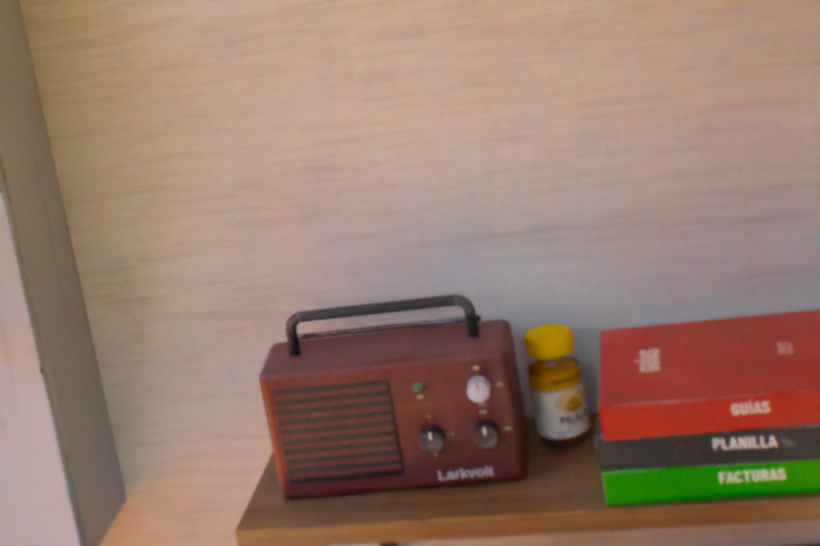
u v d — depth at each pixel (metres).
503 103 1.733
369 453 1.700
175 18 1.789
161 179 1.838
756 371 1.592
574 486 1.654
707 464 1.579
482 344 1.671
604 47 1.695
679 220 1.722
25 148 1.792
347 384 1.687
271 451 1.889
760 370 1.593
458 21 1.722
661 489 1.592
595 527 1.609
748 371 1.595
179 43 1.795
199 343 1.876
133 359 1.900
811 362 1.589
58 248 1.843
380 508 1.684
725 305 1.733
